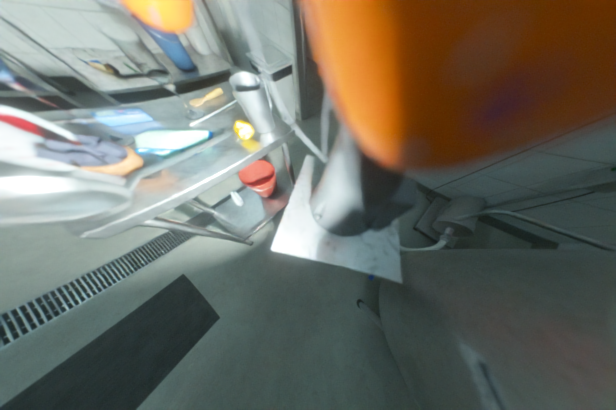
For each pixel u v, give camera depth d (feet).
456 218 3.572
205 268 3.722
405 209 0.989
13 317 3.461
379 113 0.250
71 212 1.307
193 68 6.229
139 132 1.816
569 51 0.168
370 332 3.288
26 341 3.317
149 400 2.944
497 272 1.390
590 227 3.682
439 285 1.648
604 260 1.235
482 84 0.184
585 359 0.962
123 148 1.430
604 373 0.928
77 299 3.561
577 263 1.250
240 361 3.054
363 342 3.216
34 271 3.755
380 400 2.956
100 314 3.405
